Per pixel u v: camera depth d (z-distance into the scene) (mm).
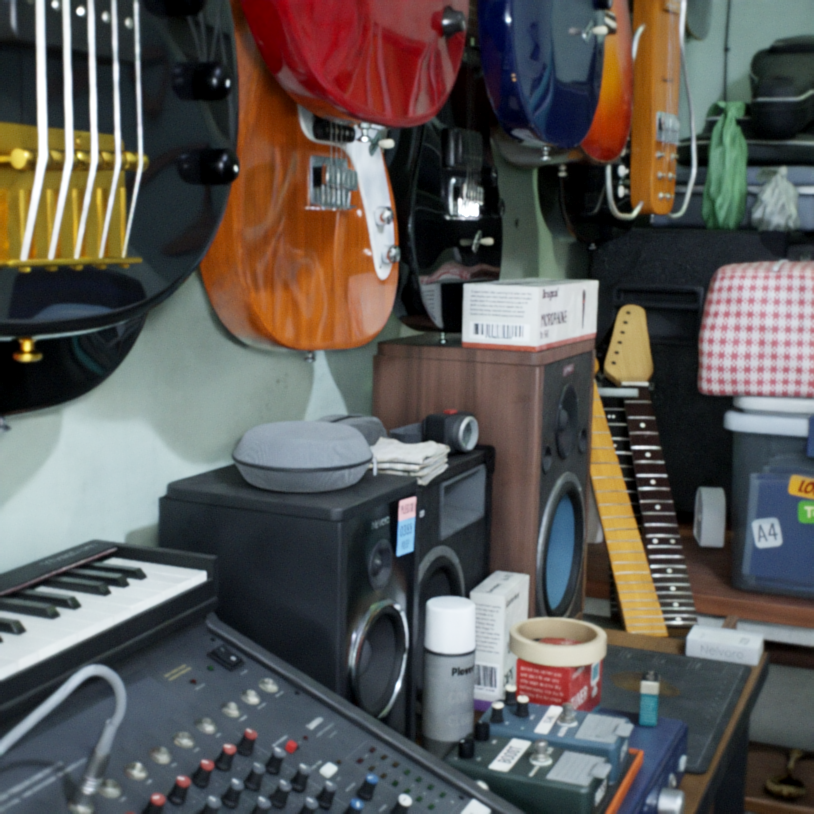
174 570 1015
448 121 1439
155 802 790
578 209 2032
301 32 786
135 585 973
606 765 1010
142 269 609
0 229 514
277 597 1072
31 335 542
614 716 1120
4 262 509
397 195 1363
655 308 2383
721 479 2379
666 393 2400
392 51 895
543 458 1482
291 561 1062
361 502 1068
